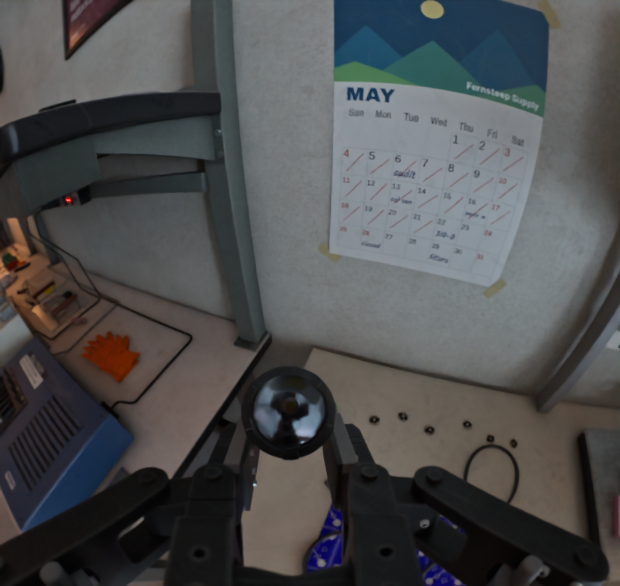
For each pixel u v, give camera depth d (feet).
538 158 0.780
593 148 0.591
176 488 0.191
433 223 1.182
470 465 1.142
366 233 1.358
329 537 0.933
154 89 1.247
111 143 0.677
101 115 0.537
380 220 1.287
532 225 0.956
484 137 0.853
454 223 1.135
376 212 1.271
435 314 1.470
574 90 0.501
